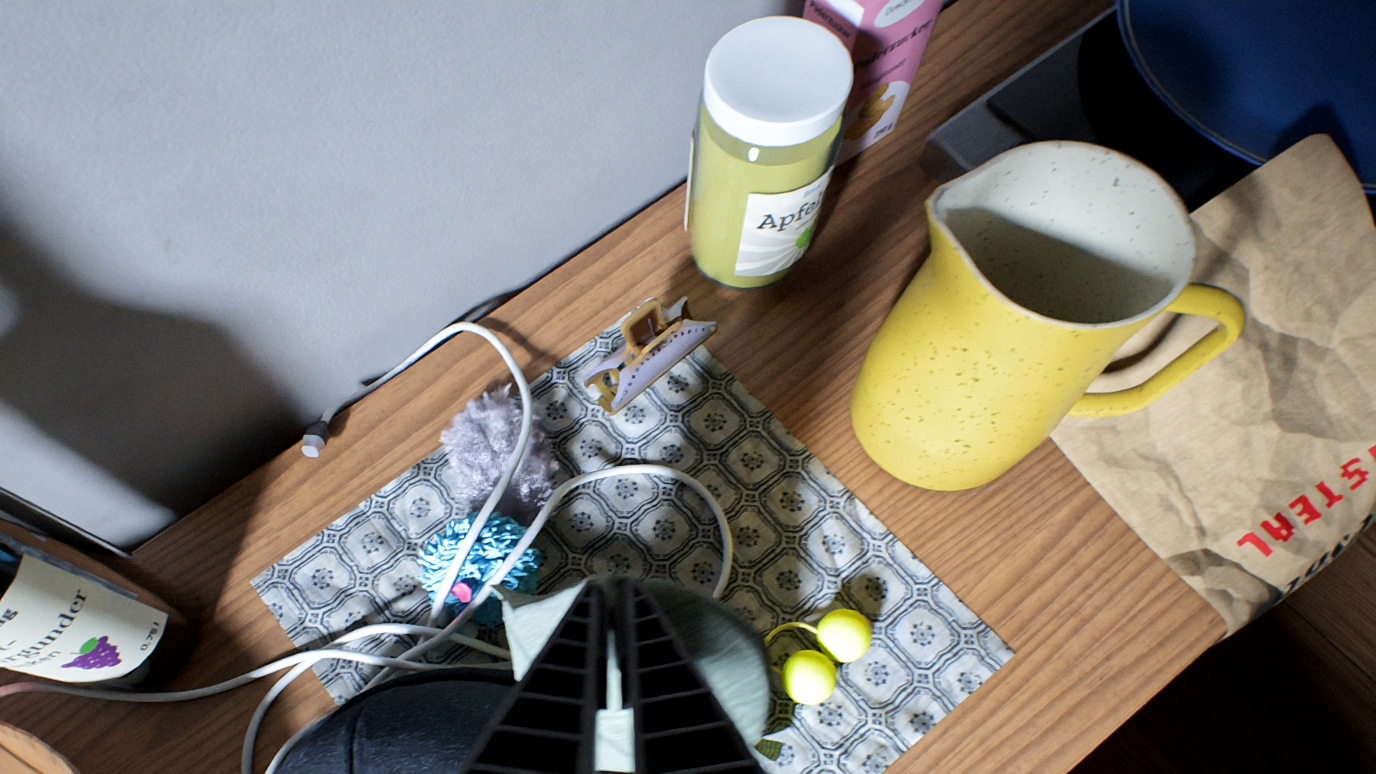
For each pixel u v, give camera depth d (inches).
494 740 4.49
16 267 13.53
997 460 16.89
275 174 15.22
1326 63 19.66
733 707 6.60
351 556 19.14
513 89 17.20
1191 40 20.10
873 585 18.23
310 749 13.75
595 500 19.24
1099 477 18.68
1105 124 19.89
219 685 18.16
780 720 17.41
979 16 23.36
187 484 20.48
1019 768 16.87
